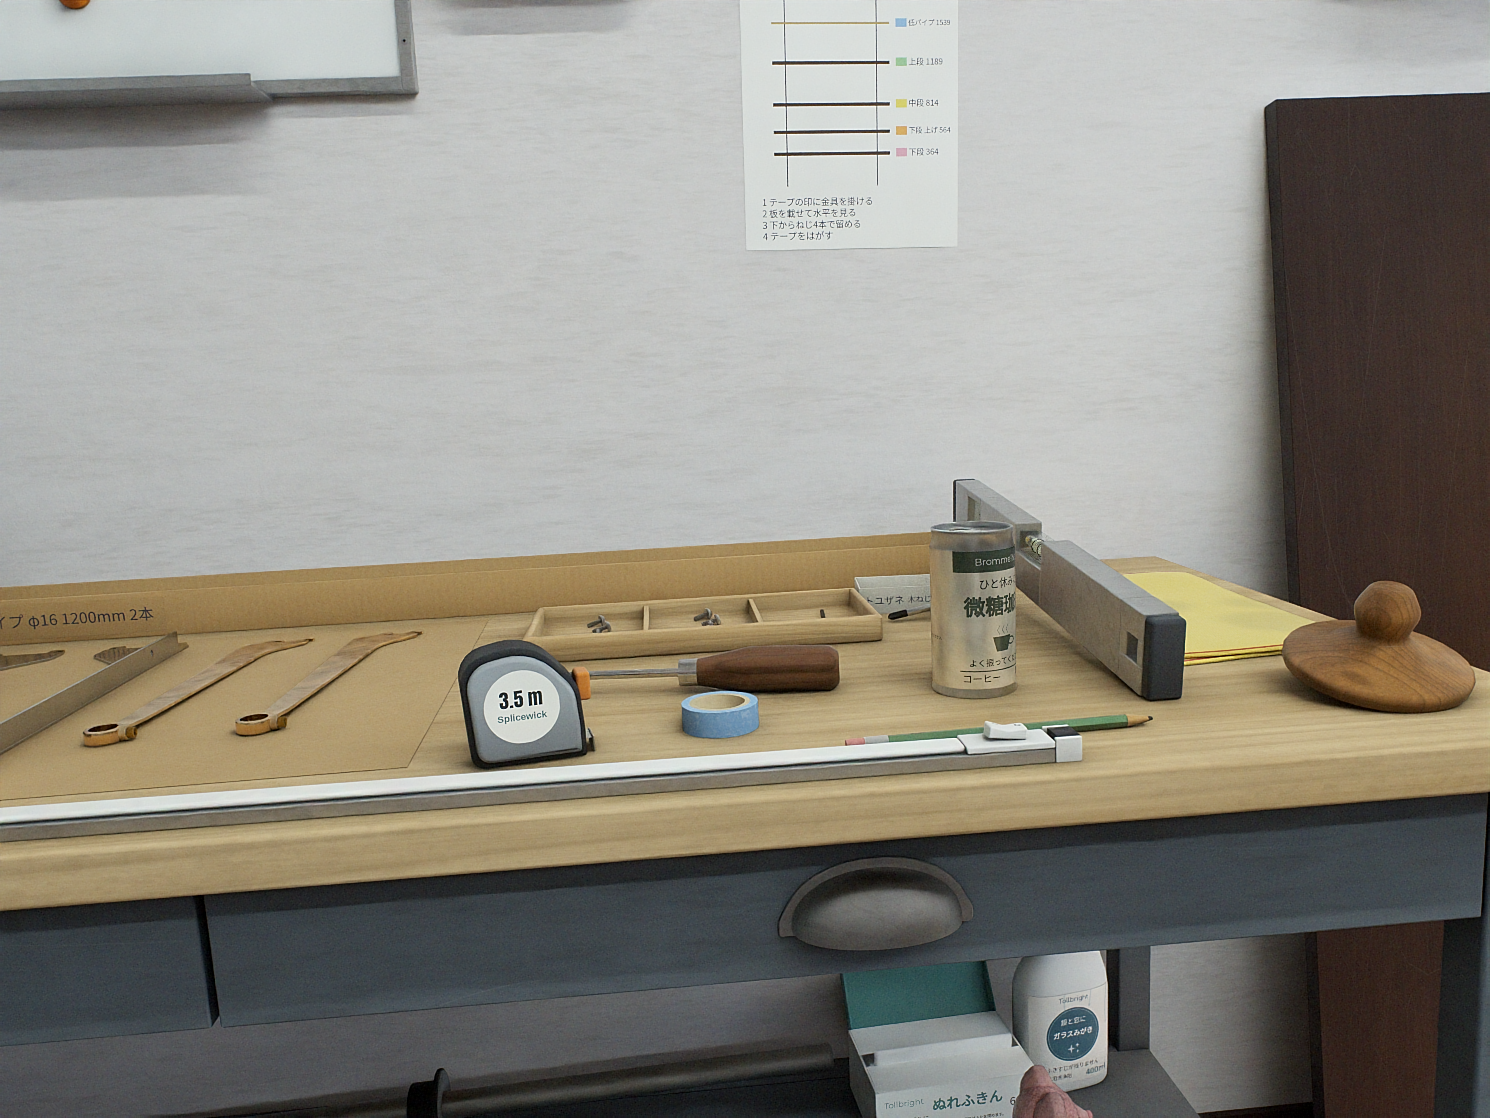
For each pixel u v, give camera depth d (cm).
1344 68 114.2
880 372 115.1
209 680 83.0
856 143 111.3
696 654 85.7
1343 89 114.5
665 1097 115.7
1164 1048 130.0
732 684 73.9
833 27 109.5
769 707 71.1
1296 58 113.6
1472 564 114.4
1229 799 58.1
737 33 108.9
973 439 117.0
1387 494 113.6
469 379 111.9
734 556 105.5
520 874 58.7
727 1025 125.0
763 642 86.1
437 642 93.8
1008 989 127.2
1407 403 113.6
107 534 111.3
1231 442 119.3
